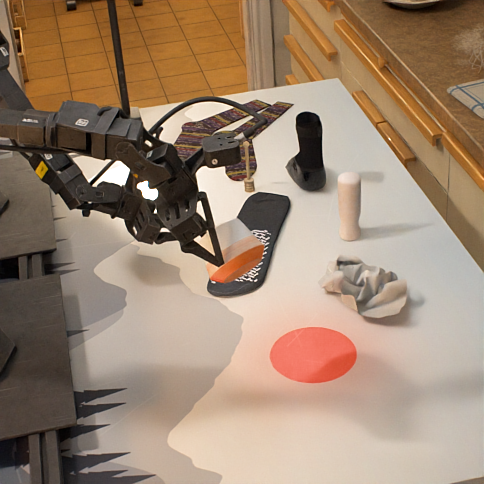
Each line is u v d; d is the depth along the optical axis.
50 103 4.393
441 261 1.755
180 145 2.175
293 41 3.426
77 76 4.620
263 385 1.516
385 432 1.416
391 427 1.424
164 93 4.401
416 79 2.293
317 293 1.701
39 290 1.682
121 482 1.370
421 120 2.287
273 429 1.436
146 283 1.759
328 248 1.812
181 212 1.291
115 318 1.680
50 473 1.338
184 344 1.610
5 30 3.561
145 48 4.846
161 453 1.411
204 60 4.676
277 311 1.667
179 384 1.531
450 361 1.533
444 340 1.576
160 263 1.808
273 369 1.545
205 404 1.489
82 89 4.495
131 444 1.430
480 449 1.377
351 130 2.189
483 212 2.096
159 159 1.284
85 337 1.643
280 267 1.772
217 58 4.686
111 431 1.455
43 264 1.823
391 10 2.654
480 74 2.286
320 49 3.028
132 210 1.687
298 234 1.857
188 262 1.805
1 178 2.017
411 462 1.366
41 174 1.664
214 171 2.077
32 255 1.784
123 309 1.700
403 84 2.445
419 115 2.308
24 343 1.565
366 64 2.606
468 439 1.394
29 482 1.382
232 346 1.598
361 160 2.074
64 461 1.411
